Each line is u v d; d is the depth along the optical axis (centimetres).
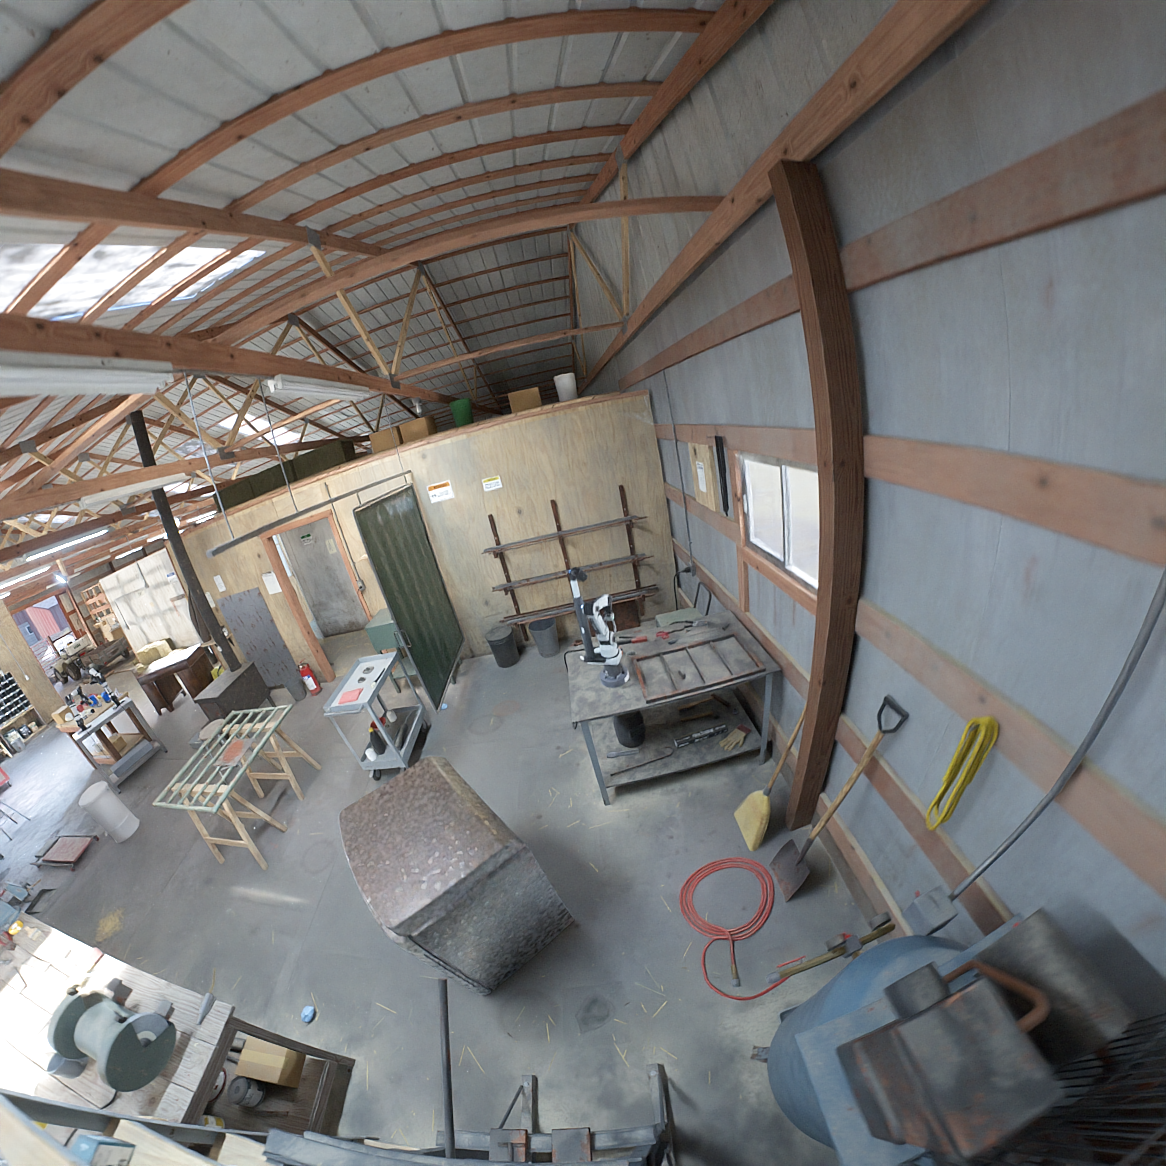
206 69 40.7
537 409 496.0
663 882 173.8
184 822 227.5
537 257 560.9
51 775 269.9
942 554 86.2
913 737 104.1
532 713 336.5
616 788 243.9
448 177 205.9
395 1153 23.0
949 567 84.2
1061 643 50.0
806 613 174.7
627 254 274.7
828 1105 26.4
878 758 121.5
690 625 259.5
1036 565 55.7
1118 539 34.3
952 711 85.9
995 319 50.2
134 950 111.7
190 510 666.1
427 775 163.0
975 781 74.4
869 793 130.5
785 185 77.7
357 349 675.8
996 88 24.6
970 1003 21.0
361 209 211.2
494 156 187.9
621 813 224.0
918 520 93.7
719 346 195.5
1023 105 22.9
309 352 621.9
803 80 61.8
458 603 421.8
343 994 120.3
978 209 40.0
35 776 264.3
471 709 356.5
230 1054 70.5
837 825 150.8
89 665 604.4
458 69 86.5
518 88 108.9
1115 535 34.8
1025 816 55.1
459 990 128.1
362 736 338.5
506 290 628.5
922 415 82.0
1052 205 27.1
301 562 542.6
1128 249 20.8
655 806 223.4
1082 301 31.0
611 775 232.3
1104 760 37.3
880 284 78.7
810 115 60.0
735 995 108.8
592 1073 88.3
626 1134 41.9
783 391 149.9
